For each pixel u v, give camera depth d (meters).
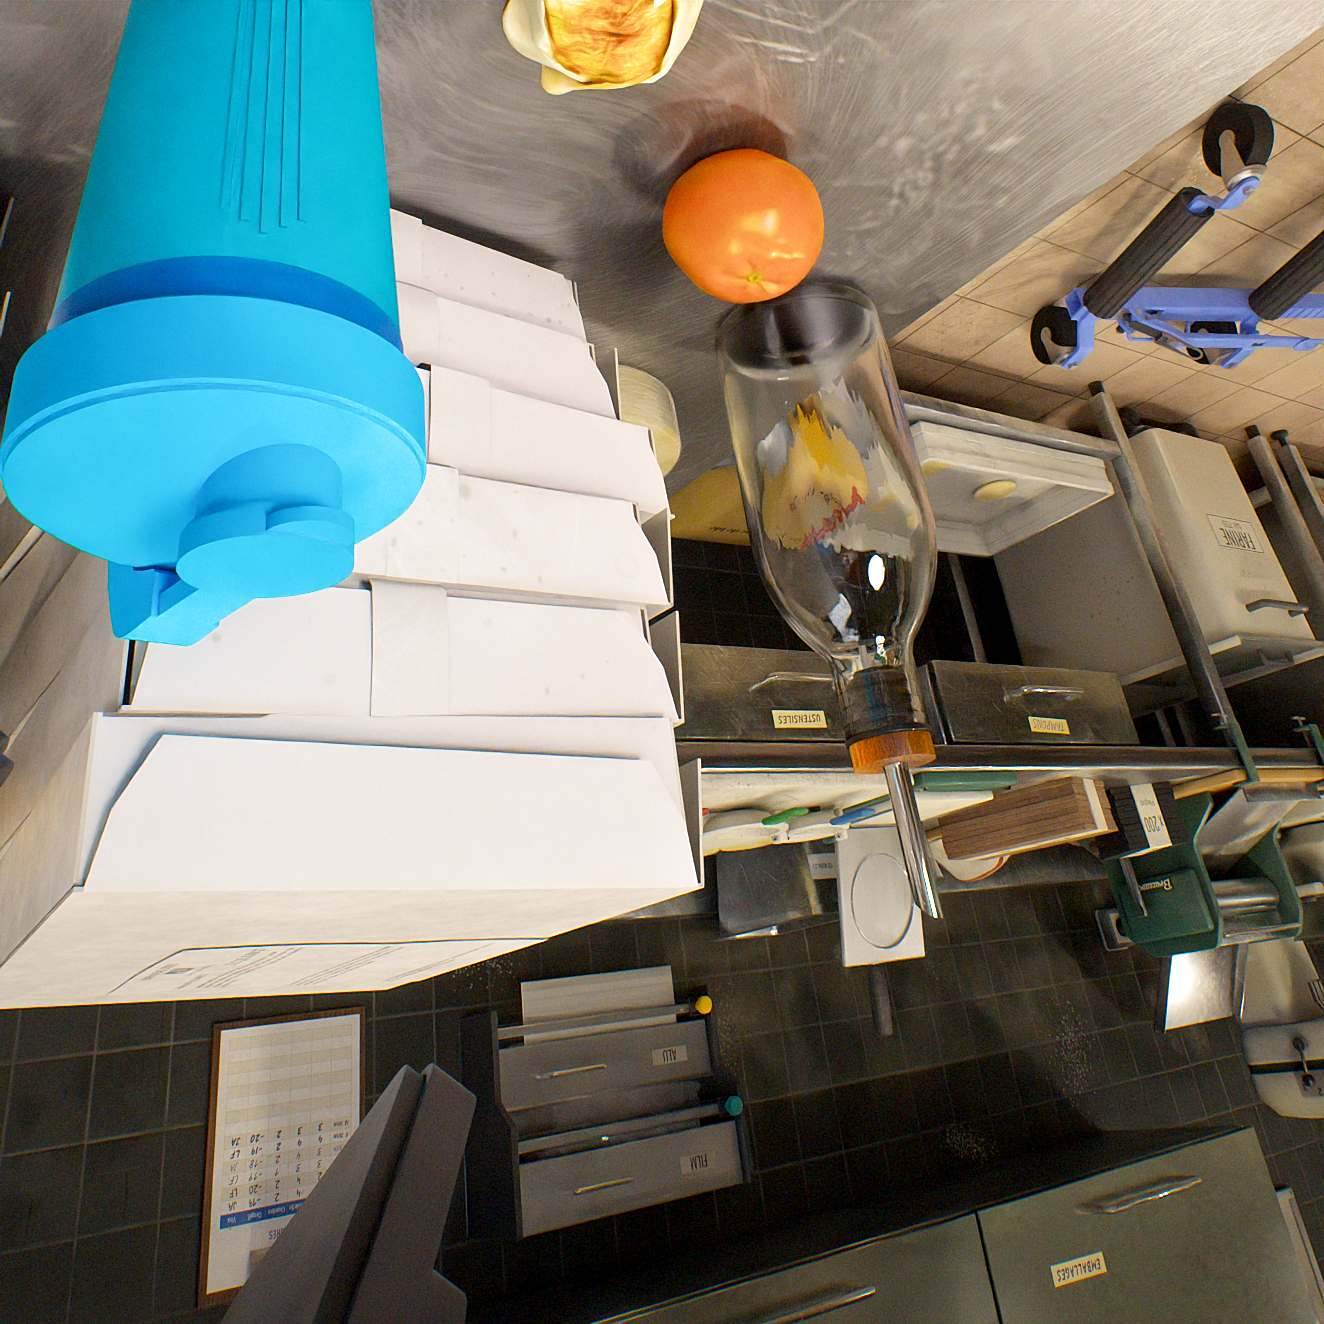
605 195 0.473
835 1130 2.130
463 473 0.391
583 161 0.453
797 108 0.444
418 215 0.468
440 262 0.462
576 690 0.366
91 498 0.238
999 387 2.737
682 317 0.561
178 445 0.230
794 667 1.730
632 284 0.531
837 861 1.887
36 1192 1.472
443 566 0.361
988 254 0.551
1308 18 0.441
